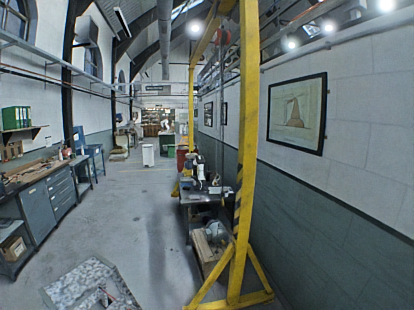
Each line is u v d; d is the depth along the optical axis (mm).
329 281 848
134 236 2285
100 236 2192
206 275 1474
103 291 1031
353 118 739
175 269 1767
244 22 799
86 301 979
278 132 1407
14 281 1106
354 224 738
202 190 2307
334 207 881
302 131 1124
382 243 568
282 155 1391
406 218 473
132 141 8917
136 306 873
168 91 15577
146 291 1448
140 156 7201
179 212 2999
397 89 491
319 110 954
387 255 532
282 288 1326
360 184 717
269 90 1463
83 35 2869
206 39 1806
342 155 827
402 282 432
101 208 2954
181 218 2815
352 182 766
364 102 664
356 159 740
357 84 685
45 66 2475
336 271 811
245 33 806
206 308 1235
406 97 458
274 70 1389
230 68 2399
